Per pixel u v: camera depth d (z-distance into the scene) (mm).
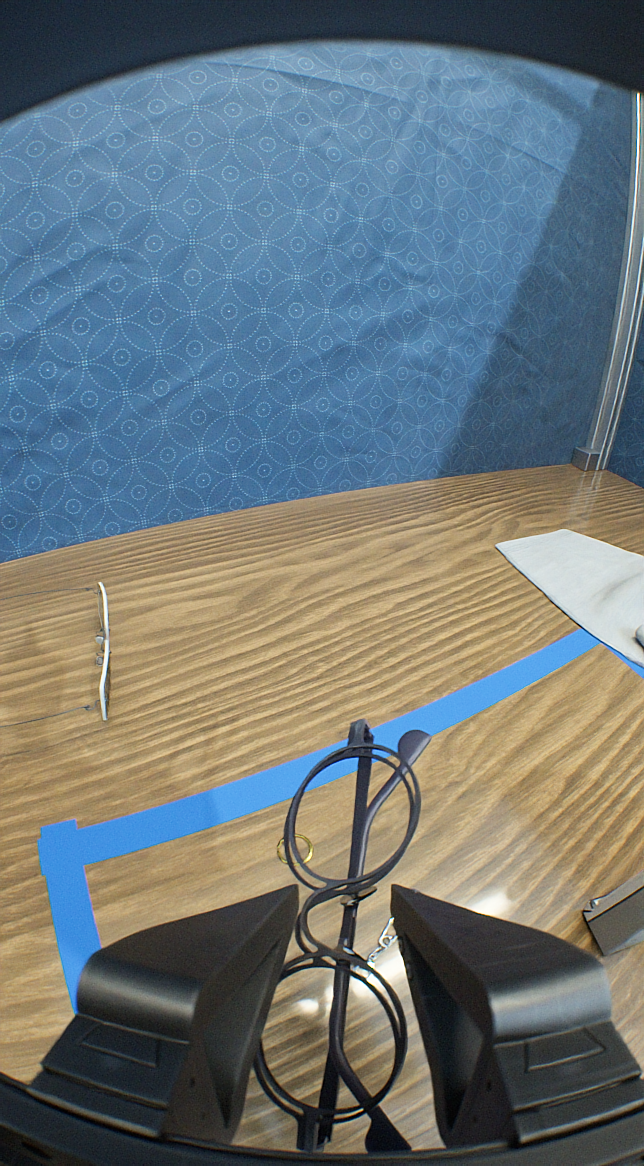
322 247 382
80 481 412
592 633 352
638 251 505
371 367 488
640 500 642
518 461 689
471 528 504
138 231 303
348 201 360
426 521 512
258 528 481
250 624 352
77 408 372
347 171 338
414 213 392
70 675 294
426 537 480
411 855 205
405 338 483
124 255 311
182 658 317
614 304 589
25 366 325
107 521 449
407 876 196
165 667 309
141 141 250
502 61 281
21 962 137
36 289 292
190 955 58
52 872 179
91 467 410
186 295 359
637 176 431
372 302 440
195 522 489
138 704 279
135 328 356
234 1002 73
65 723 260
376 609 373
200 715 276
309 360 452
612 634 348
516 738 267
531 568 429
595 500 616
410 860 203
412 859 203
